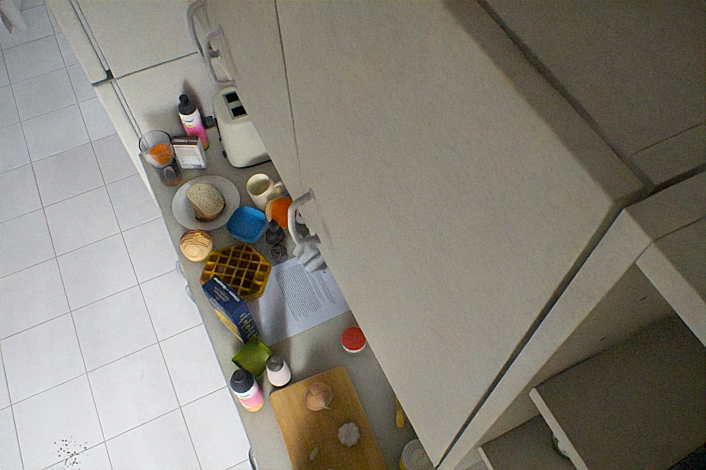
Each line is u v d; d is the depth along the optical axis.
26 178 2.868
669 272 0.230
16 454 2.213
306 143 0.762
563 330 0.327
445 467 0.762
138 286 2.565
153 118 1.740
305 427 1.356
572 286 0.300
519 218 0.323
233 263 1.560
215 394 2.321
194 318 2.486
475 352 0.477
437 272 0.486
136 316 2.493
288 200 1.606
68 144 2.973
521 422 0.623
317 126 0.670
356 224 0.683
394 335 0.731
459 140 0.353
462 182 0.372
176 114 1.767
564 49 0.287
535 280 0.334
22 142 2.983
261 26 0.734
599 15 0.300
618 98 0.271
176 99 1.721
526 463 0.609
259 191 1.697
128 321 2.482
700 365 0.433
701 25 0.295
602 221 0.258
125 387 2.339
